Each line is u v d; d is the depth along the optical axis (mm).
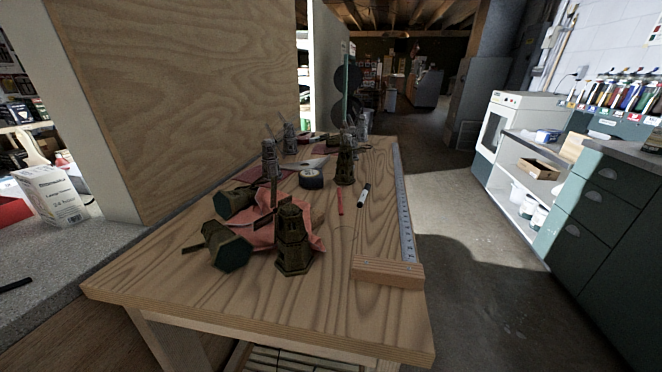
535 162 2337
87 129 465
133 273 439
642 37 1790
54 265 453
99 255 479
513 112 2290
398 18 10972
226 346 951
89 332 460
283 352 927
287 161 973
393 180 823
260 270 450
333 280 432
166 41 558
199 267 454
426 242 1935
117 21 453
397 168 913
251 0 878
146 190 547
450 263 1729
